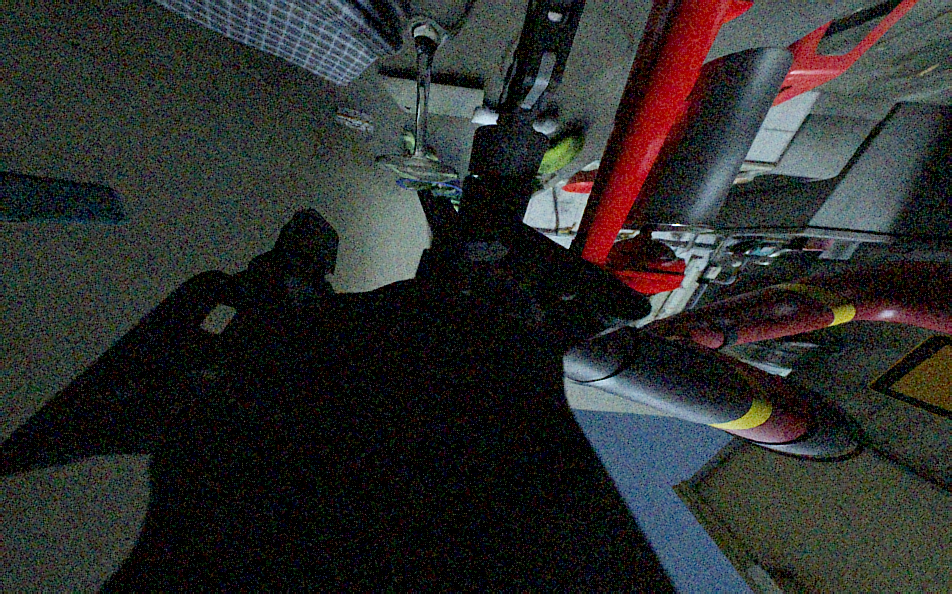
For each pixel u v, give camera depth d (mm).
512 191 207
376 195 702
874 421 1467
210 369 61
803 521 2506
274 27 175
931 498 1885
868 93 947
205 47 241
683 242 1834
